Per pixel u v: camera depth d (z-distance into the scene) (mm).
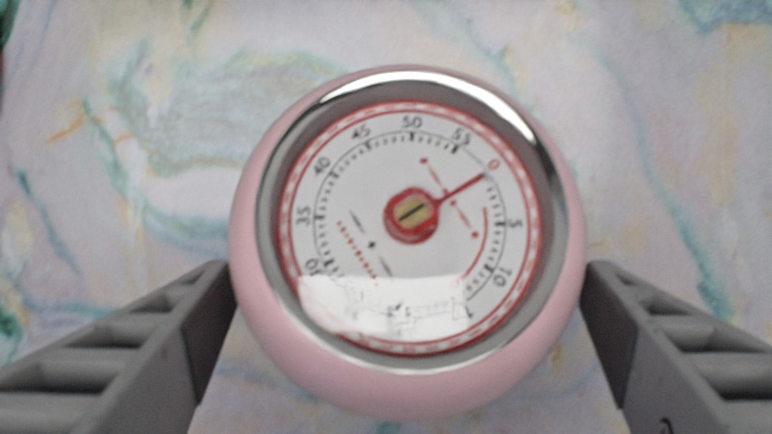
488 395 103
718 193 174
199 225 180
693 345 94
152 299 104
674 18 169
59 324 185
